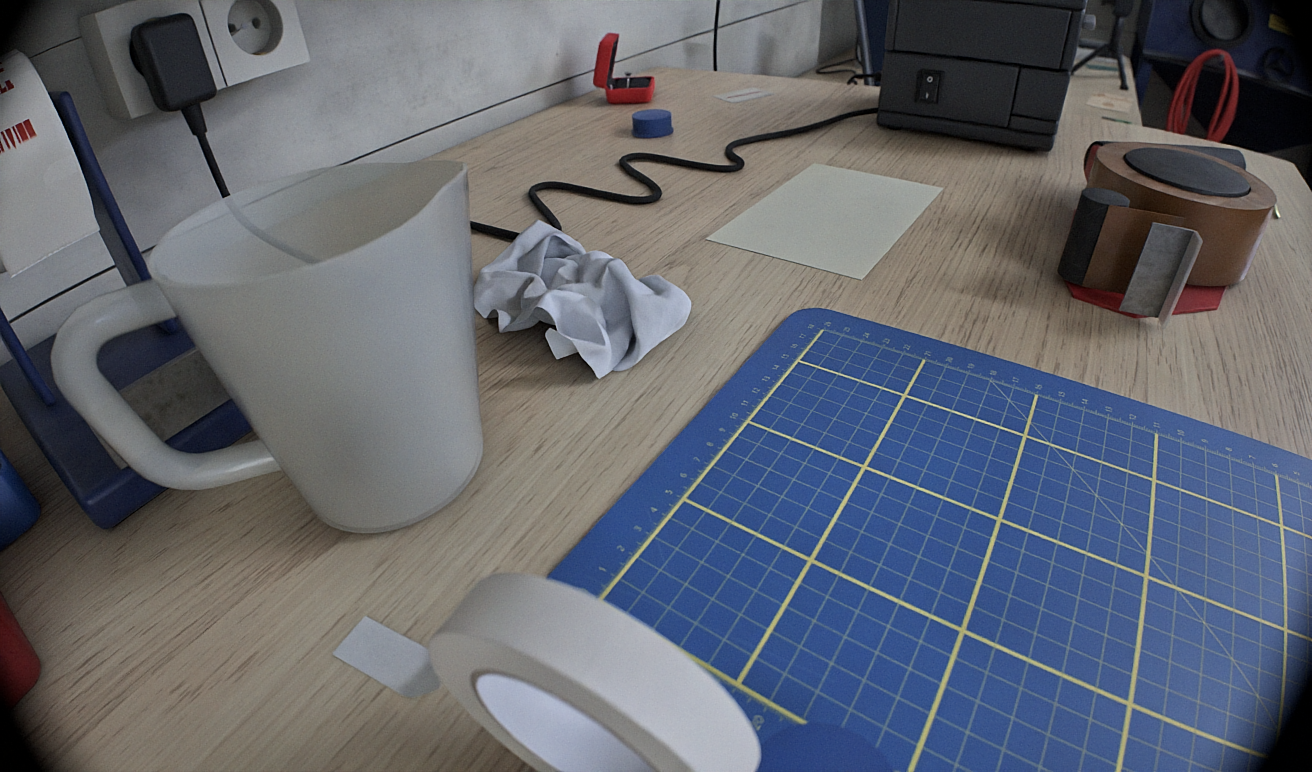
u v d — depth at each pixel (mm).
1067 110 1038
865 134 565
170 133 396
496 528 227
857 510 221
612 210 453
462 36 579
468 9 574
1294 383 261
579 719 156
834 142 550
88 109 347
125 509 231
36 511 233
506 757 163
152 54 321
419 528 228
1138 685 161
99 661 185
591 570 208
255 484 250
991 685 167
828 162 509
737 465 242
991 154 513
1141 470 225
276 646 191
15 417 296
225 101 421
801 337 308
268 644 192
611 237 417
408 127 561
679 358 304
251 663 186
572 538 221
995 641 178
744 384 281
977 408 260
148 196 397
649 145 568
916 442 246
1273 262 353
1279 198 437
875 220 415
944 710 163
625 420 270
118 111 347
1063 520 211
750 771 120
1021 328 308
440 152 591
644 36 815
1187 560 192
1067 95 1122
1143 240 302
